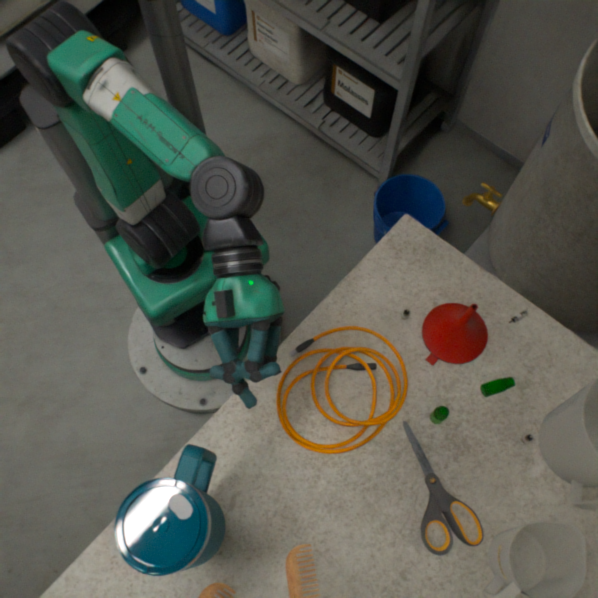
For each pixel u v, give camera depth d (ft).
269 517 2.850
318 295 6.389
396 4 5.290
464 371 3.089
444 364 3.105
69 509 5.650
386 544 2.795
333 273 6.479
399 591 2.722
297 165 6.994
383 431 2.986
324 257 6.552
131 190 3.188
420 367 3.102
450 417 3.004
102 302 6.415
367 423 2.941
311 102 6.755
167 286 3.895
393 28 5.322
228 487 2.905
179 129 2.213
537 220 4.408
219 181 2.172
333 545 2.799
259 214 6.766
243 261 2.227
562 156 3.914
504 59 5.923
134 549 2.024
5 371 6.159
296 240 6.636
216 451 2.969
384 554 2.780
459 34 6.081
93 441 5.878
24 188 6.961
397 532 2.813
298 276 6.476
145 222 3.463
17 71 6.967
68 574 2.779
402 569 2.755
